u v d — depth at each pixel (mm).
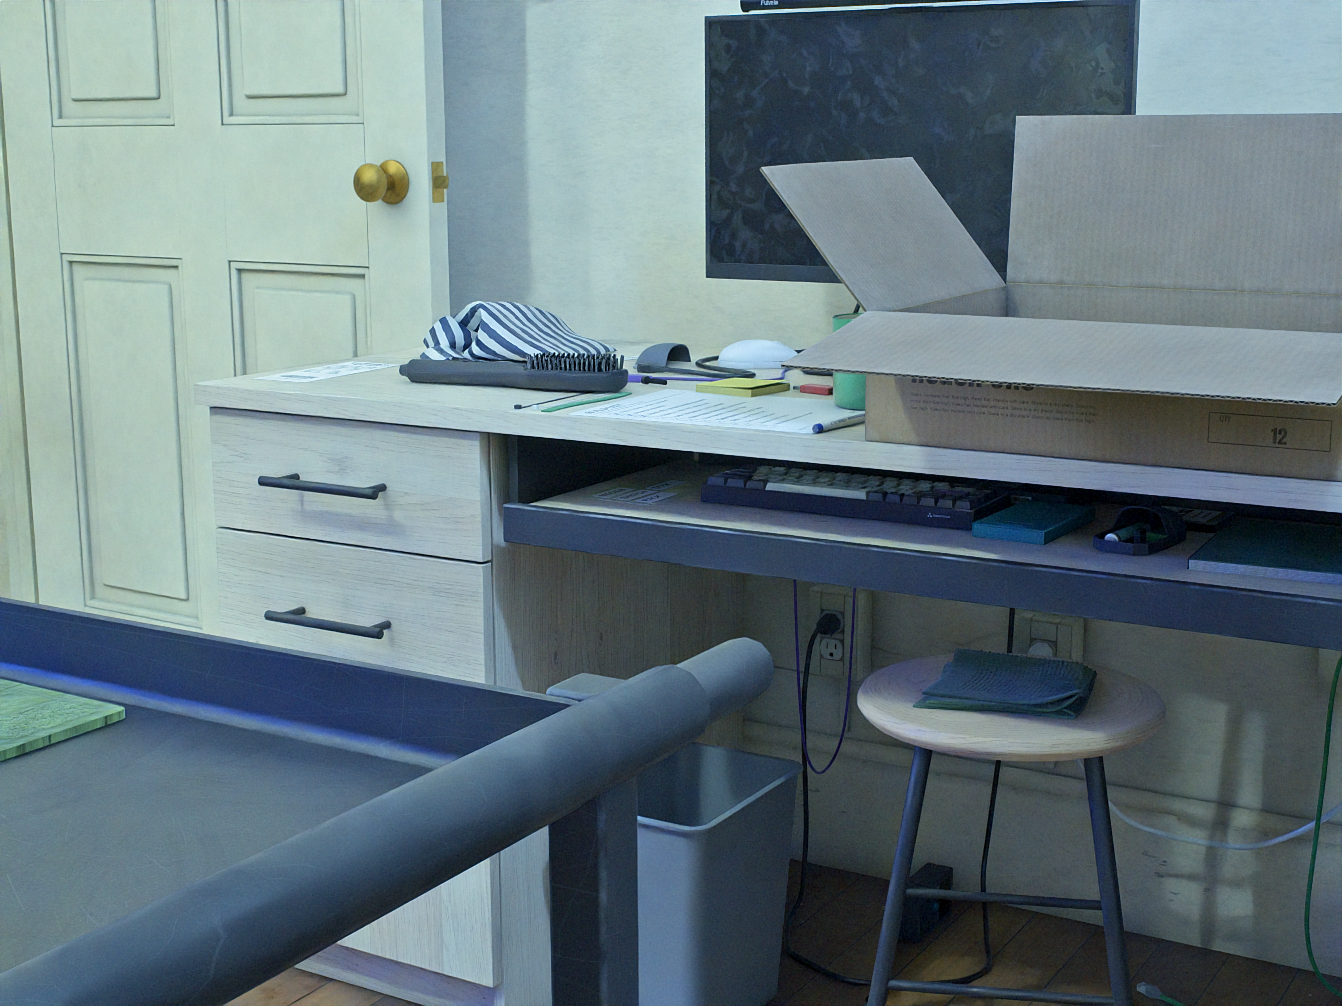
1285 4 2160
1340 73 2142
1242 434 1575
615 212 2676
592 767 532
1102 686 1971
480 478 2014
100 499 3077
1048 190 2000
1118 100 2057
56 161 2990
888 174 1980
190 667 779
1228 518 1904
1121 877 2428
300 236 2729
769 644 2665
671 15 2576
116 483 3048
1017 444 1680
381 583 2111
